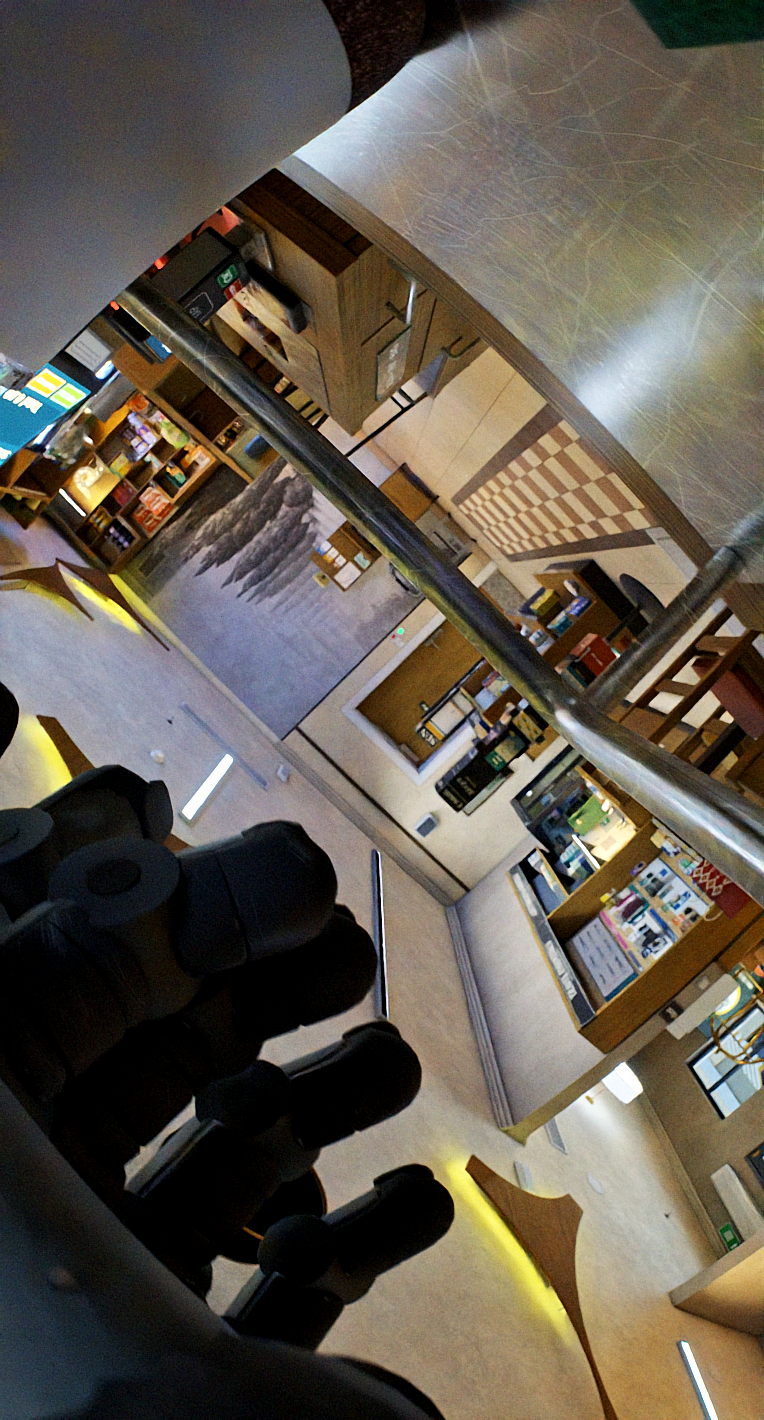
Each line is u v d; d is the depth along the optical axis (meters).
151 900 0.118
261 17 0.071
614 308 0.144
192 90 0.076
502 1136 4.267
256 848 0.132
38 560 6.026
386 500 0.194
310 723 7.763
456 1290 2.513
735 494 0.170
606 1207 4.334
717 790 0.114
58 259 0.087
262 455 5.601
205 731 6.314
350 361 0.922
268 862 0.130
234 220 0.653
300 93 0.088
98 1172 0.115
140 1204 0.126
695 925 4.153
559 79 0.087
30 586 5.415
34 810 0.165
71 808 0.171
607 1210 4.298
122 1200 0.127
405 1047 0.164
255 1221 1.663
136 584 7.499
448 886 8.069
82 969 0.106
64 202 0.080
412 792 7.899
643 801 0.138
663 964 4.180
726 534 0.193
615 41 0.070
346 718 7.765
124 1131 0.120
